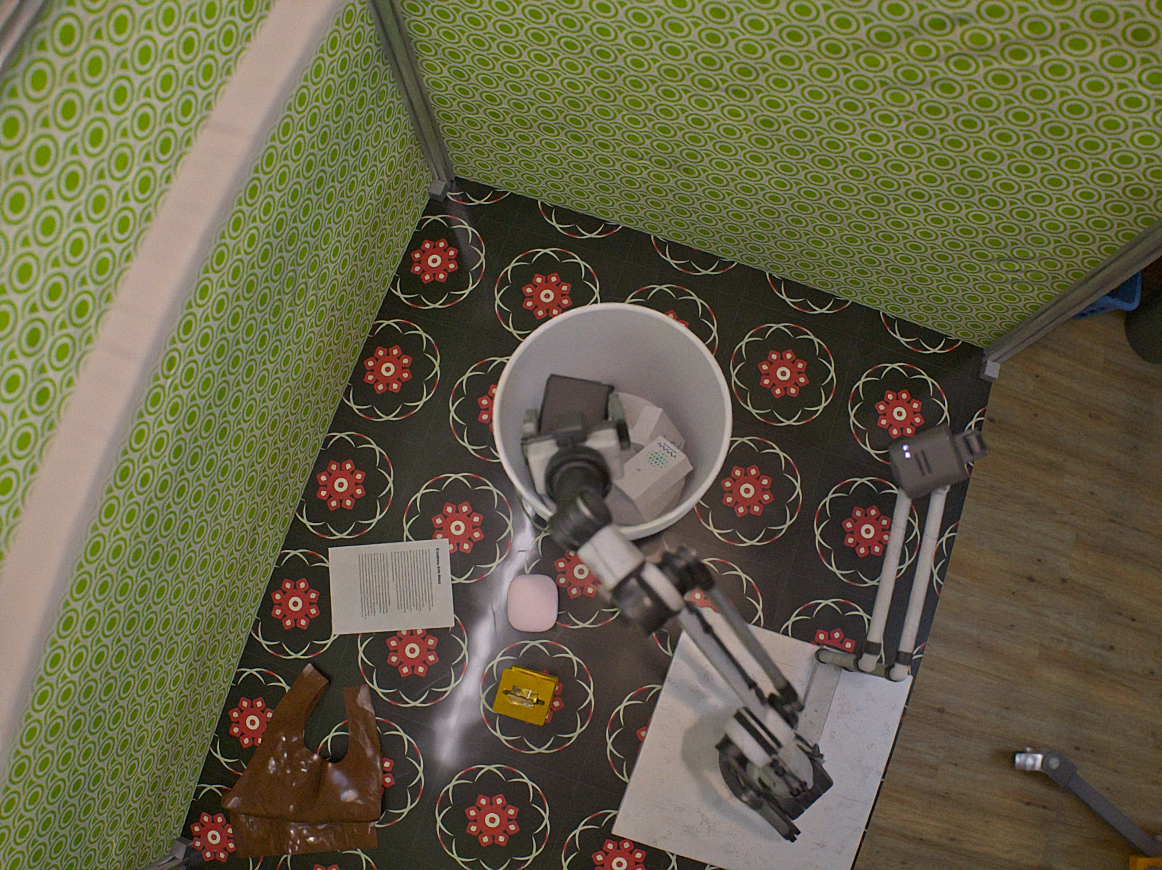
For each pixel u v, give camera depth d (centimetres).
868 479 140.4
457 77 119.3
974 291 127.5
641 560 78.1
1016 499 210.8
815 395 143.6
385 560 137.7
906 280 132.6
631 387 139.7
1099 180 90.2
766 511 139.3
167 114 73.7
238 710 132.3
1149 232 93.5
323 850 126.9
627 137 121.0
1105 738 196.8
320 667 134.0
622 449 91.9
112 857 105.3
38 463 71.9
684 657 132.5
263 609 136.0
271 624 135.5
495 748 131.2
